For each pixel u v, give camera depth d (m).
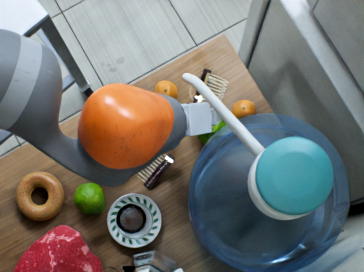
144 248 1.401
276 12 1.454
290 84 1.659
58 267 1.376
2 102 0.893
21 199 1.388
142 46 2.247
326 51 1.367
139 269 1.212
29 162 1.435
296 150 0.848
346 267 1.016
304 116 1.694
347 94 1.351
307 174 0.842
